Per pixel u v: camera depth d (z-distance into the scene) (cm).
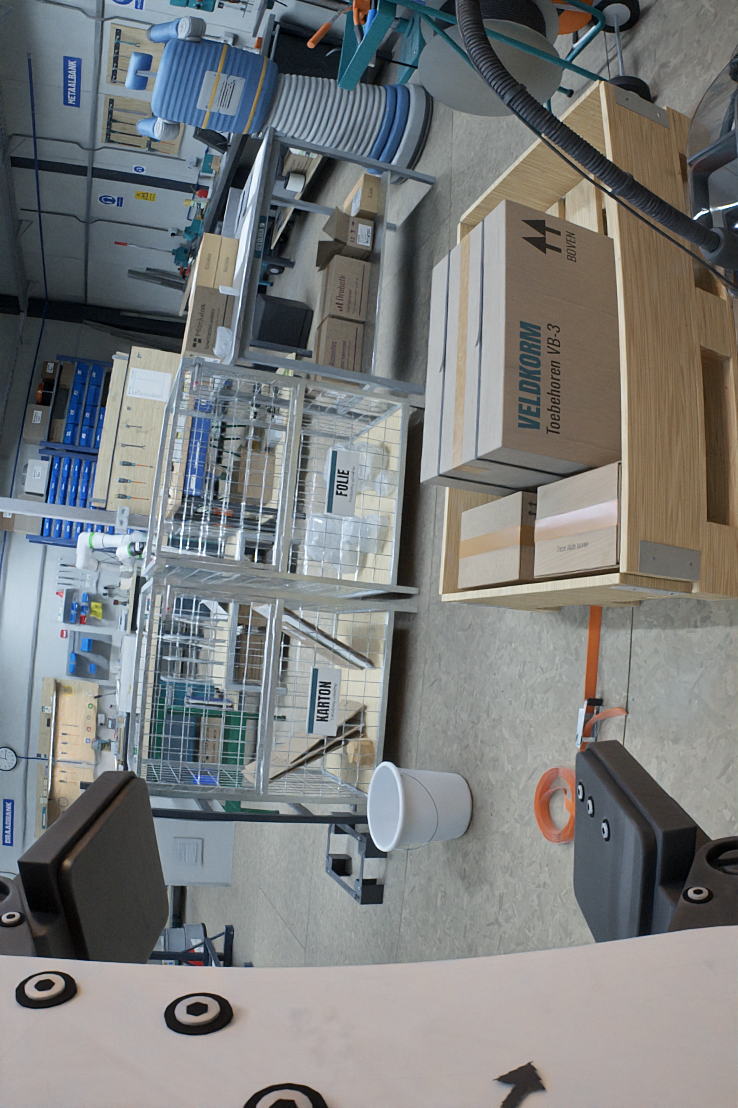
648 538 134.8
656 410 139.2
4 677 827.4
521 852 206.6
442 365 180.2
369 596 357.8
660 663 165.3
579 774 12.1
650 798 9.6
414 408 332.9
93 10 410.5
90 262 782.2
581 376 158.4
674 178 151.6
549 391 155.0
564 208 203.5
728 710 142.1
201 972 5.9
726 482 148.8
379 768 246.9
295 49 421.2
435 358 186.7
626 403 137.0
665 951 5.4
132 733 324.4
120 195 646.1
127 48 445.6
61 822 10.2
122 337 914.4
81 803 11.0
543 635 214.8
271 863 468.4
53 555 863.3
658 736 161.7
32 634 844.7
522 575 172.4
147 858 12.1
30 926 8.5
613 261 166.5
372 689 307.7
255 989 5.5
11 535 848.6
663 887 8.5
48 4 404.4
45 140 553.6
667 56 174.9
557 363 156.7
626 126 148.7
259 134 454.8
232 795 270.2
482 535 191.0
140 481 510.0
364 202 339.1
